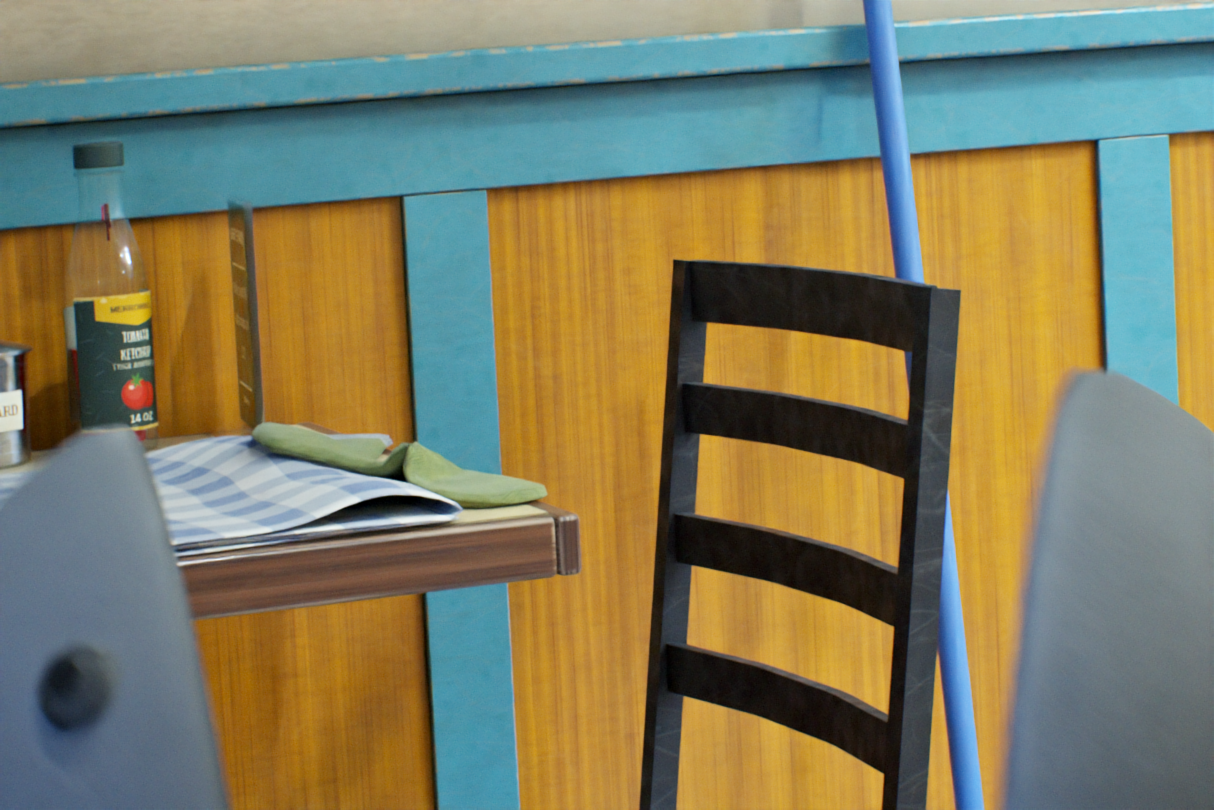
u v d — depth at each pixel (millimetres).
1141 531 135
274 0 2688
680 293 2653
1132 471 137
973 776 2757
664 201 2804
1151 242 2958
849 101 2847
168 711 130
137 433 2532
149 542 135
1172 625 133
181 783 129
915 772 2299
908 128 2867
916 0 2884
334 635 2729
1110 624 132
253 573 2032
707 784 2853
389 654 2747
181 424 2673
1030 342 2932
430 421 2737
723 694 2596
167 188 2647
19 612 136
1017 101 2902
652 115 2786
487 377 2752
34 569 137
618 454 2805
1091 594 132
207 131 2656
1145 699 131
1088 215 2944
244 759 2710
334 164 2694
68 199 2620
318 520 2087
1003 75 2896
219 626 2695
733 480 2843
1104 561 133
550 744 2801
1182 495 137
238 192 2668
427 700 2761
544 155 2755
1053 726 129
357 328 2719
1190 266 2983
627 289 2798
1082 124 2925
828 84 2839
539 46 2728
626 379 2803
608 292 2792
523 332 2769
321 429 2613
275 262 2691
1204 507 138
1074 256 2941
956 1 2897
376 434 2485
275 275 2692
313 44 2702
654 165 2789
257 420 2530
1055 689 130
